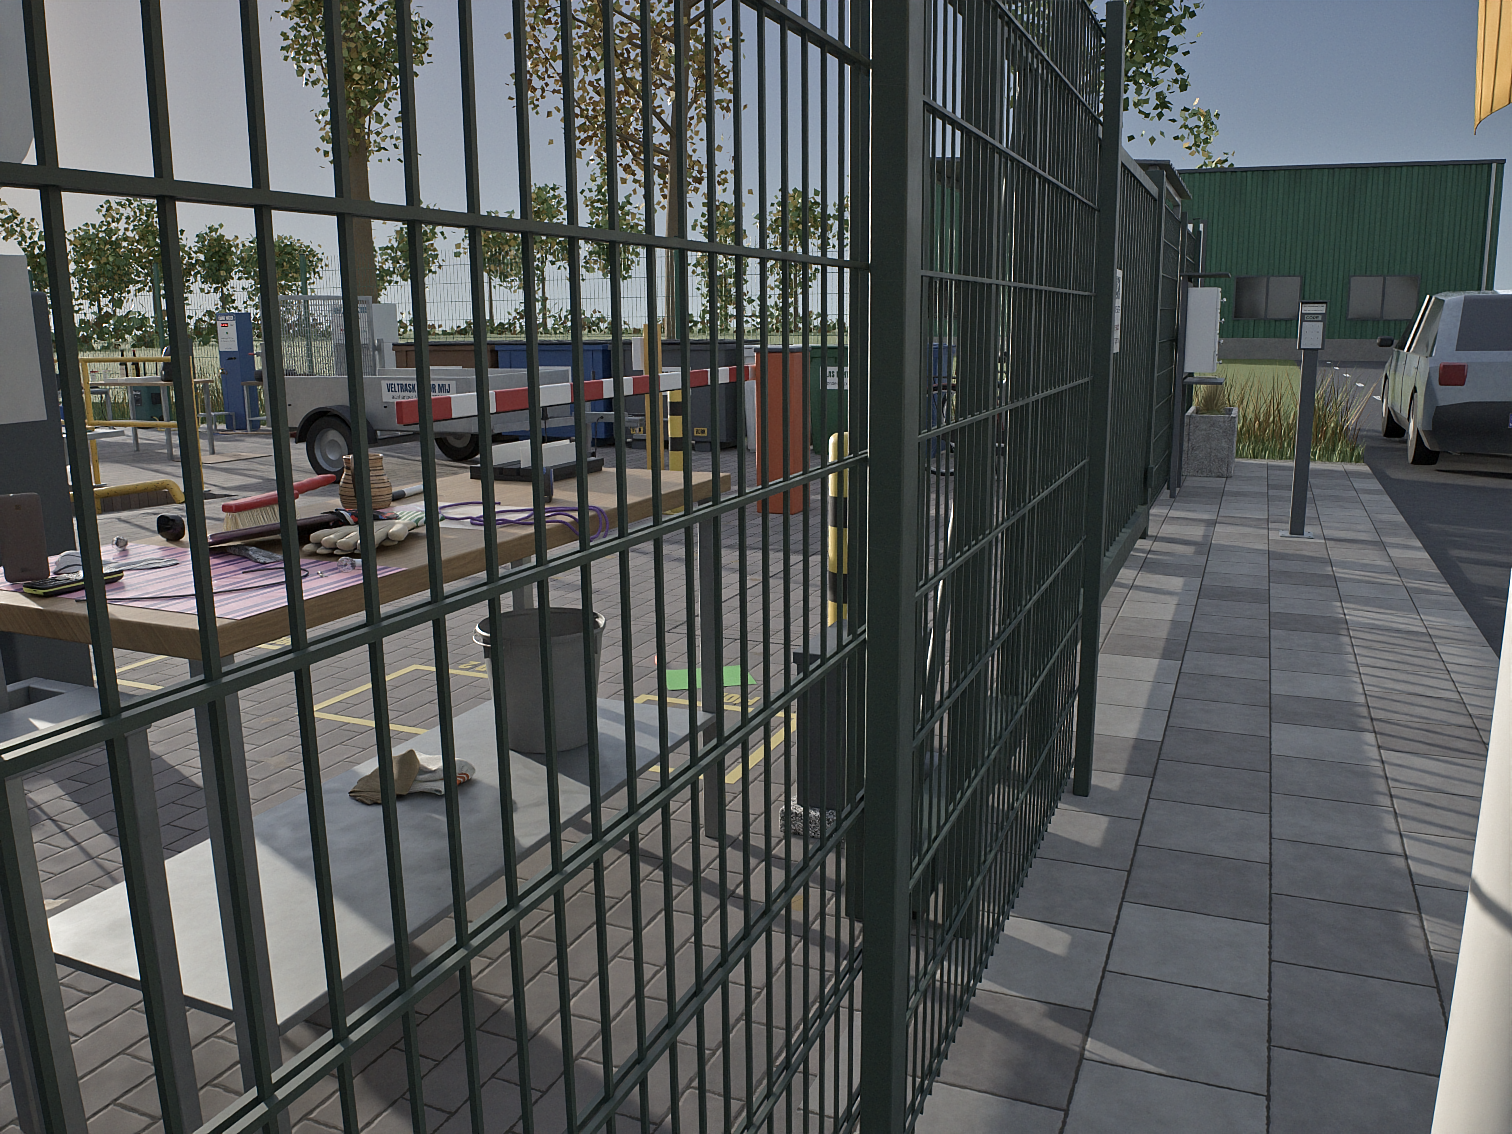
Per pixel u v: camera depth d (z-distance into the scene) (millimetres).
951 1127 1811
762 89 958
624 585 808
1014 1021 2088
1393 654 4317
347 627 570
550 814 746
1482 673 4068
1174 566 5890
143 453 11698
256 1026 520
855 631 1291
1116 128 2729
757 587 5519
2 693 1356
